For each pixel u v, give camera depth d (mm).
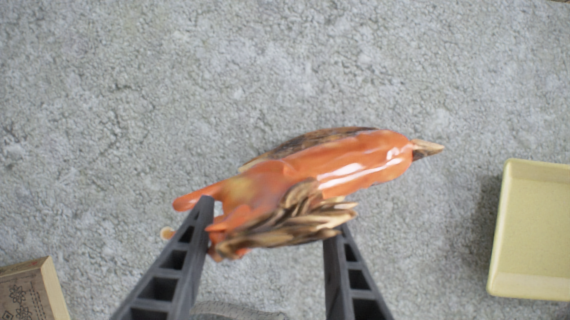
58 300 278
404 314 271
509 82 261
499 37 260
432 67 263
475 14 260
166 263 124
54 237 283
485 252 266
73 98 278
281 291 275
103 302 283
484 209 265
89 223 281
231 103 272
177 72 273
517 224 259
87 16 275
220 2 269
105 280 282
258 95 270
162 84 274
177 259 129
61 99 278
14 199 284
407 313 271
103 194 279
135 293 109
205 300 278
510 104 261
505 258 261
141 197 278
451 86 263
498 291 249
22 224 284
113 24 274
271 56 269
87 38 275
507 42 260
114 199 279
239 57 270
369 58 265
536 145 261
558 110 260
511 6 259
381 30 264
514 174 256
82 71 277
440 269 268
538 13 258
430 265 269
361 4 264
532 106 261
